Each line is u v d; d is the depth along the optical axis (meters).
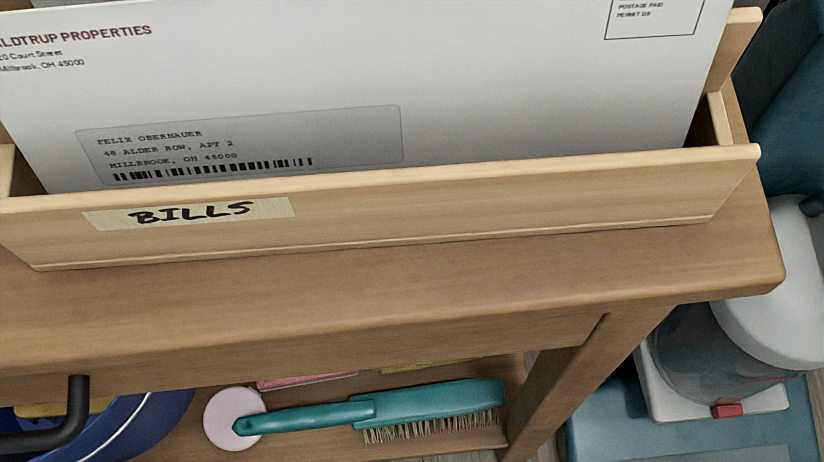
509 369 0.927
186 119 0.284
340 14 0.250
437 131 0.298
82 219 0.283
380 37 0.259
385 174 0.275
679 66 0.277
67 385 0.405
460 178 0.275
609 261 0.325
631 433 0.976
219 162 0.304
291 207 0.285
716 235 0.328
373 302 0.321
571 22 0.258
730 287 0.323
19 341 0.318
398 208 0.293
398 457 0.895
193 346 0.319
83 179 0.306
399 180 0.274
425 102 0.285
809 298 0.622
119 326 0.319
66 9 0.240
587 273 0.324
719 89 0.305
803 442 0.972
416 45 0.263
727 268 0.323
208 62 0.263
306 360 0.407
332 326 0.318
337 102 0.282
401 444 0.899
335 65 0.268
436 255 0.328
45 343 0.317
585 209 0.307
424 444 0.899
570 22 0.258
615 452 0.971
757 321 0.642
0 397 0.414
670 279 0.322
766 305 0.633
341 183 0.274
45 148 0.290
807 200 0.637
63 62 0.258
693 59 0.275
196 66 0.264
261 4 0.245
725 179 0.290
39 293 0.325
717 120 0.302
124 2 0.241
